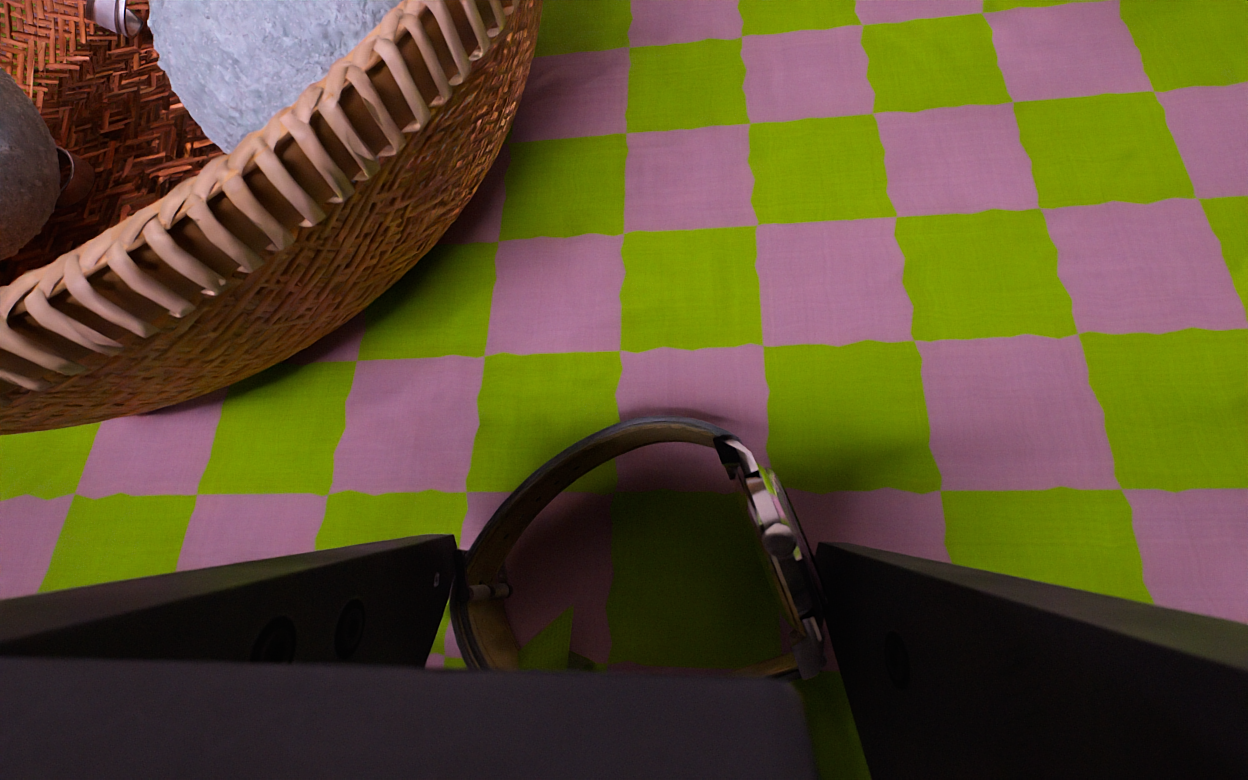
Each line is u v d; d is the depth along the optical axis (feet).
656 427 0.422
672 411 0.512
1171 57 0.583
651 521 0.480
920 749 0.262
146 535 0.533
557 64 0.690
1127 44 0.595
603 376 0.533
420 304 0.589
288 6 0.419
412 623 0.350
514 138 0.655
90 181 0.689
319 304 0.444
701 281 0.557
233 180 0.296
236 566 0.247
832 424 0.490
